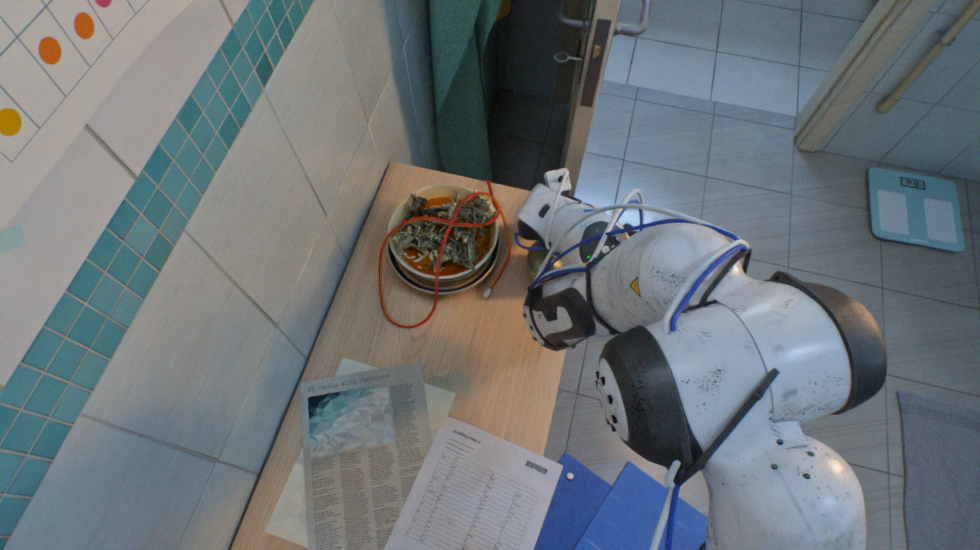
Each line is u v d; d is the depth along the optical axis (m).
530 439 0.942
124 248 0.529
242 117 0.660
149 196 0.545
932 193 2.017
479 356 1.004
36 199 0.431
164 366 0.627
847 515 0.378
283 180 0.785
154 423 0.632
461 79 1.399
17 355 0.446
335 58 0.853
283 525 0.888
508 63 2.142
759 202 2.034
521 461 0.927
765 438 0.413
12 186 0.409
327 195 0.936
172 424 0.665
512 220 1.123
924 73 1.747
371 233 1.112
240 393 0.806
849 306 0.429
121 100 0.487
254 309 0.790
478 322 1.031
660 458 0.427
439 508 0.896
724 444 0.414
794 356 0.410
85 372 0.518
